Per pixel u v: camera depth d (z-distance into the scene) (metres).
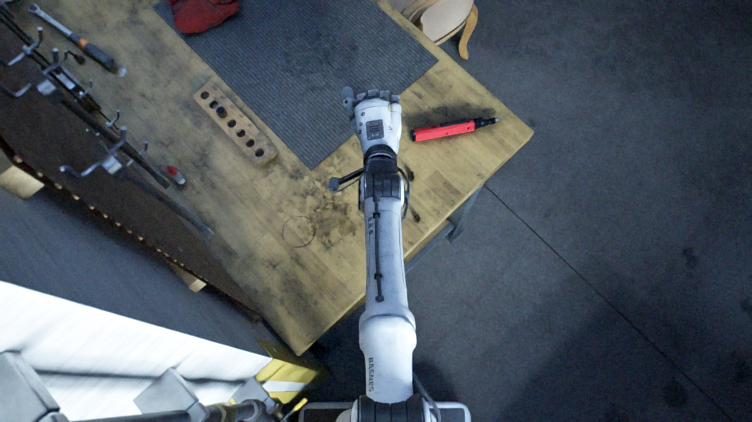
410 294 2.162
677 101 2.387
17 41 1.089
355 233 1.303
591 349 2.097
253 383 0.885
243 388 0.883
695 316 2.128
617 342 2.103
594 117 2.369
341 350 2.105
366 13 1.468
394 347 0.799
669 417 2.025
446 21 1.991
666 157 2.314
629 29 2.491
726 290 2.155
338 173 1.346
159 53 1.444
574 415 2.031
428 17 1.984
